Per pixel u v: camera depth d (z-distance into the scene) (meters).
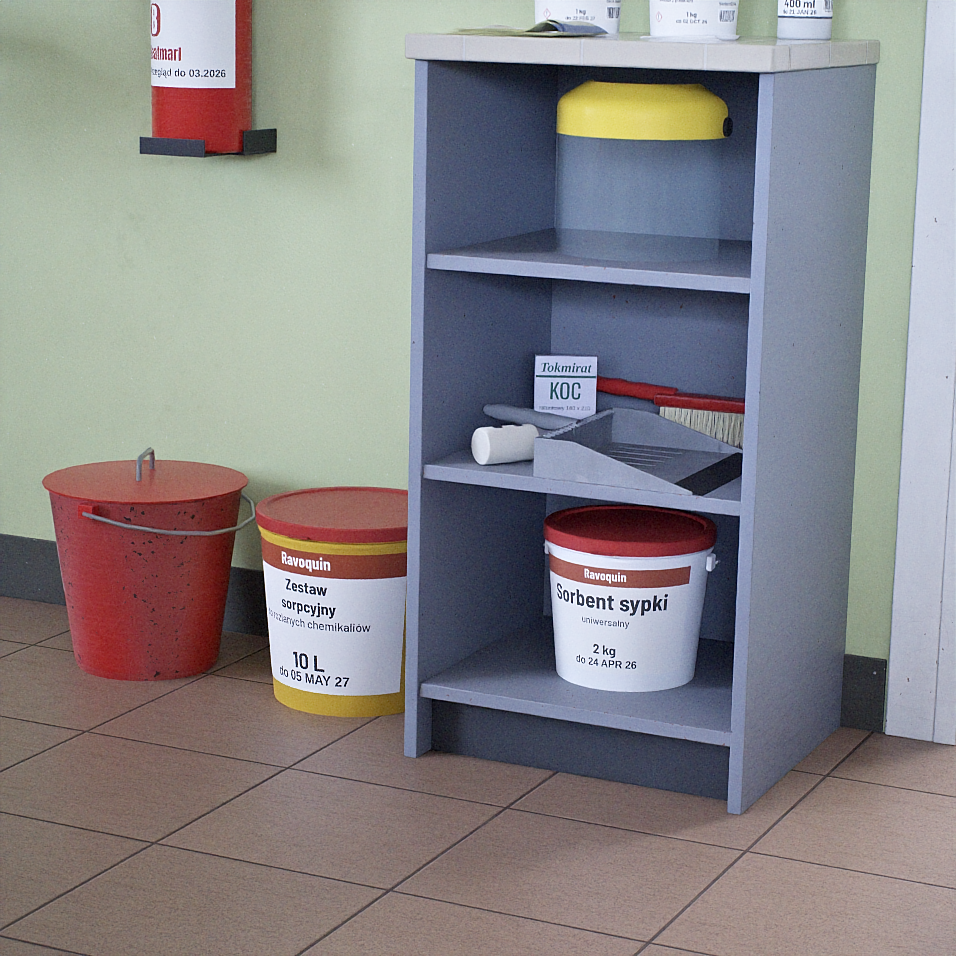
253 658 3.466
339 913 2.535
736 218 3.136
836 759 3.071
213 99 3.311
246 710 3.222
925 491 3.093
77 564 3.318
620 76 3.172
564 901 2.581
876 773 3.020
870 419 3.121
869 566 3.156
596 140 3.202
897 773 3.022
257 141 3.377
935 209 3.024
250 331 3.503
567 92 2.956
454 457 3.013
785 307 2.806
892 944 2.484
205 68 3.299
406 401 3.412
